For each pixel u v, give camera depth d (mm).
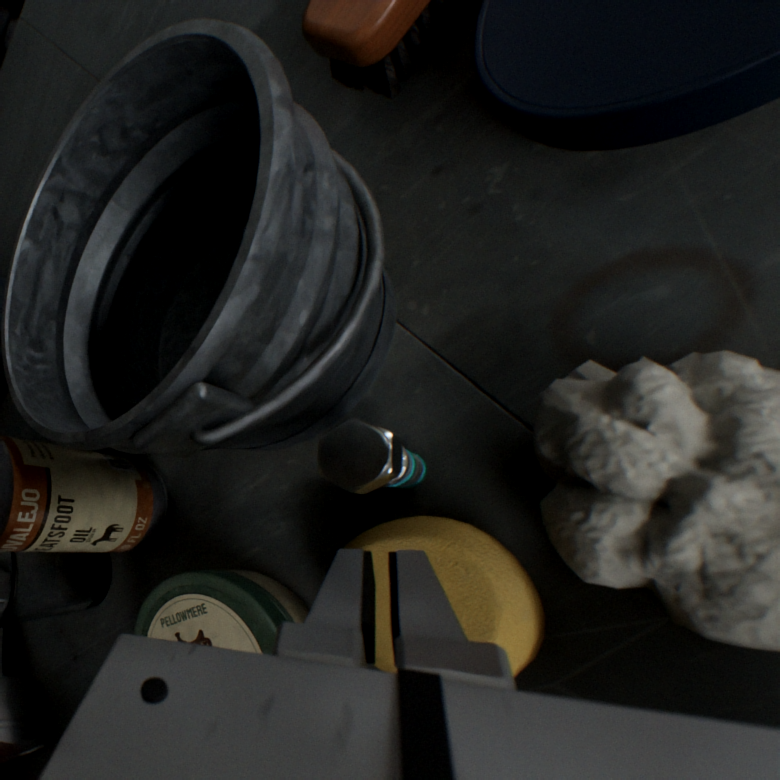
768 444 113
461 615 164
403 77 221
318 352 170
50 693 408
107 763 91
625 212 162
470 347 193
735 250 143
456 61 206
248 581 234
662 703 147
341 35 206
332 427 235
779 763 59
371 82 230
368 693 85
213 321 134
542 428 152
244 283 129
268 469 261
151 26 377
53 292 257
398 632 112
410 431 208
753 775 59
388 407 216
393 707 82
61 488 260
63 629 401
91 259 261
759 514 115
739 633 118
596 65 151
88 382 264
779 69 131
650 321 155
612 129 157
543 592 170
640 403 130
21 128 553
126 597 343
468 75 202
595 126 158
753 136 142
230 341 138
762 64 129
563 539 148
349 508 225
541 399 155
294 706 88
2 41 2108
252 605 217
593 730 69
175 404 148
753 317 139
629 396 132
